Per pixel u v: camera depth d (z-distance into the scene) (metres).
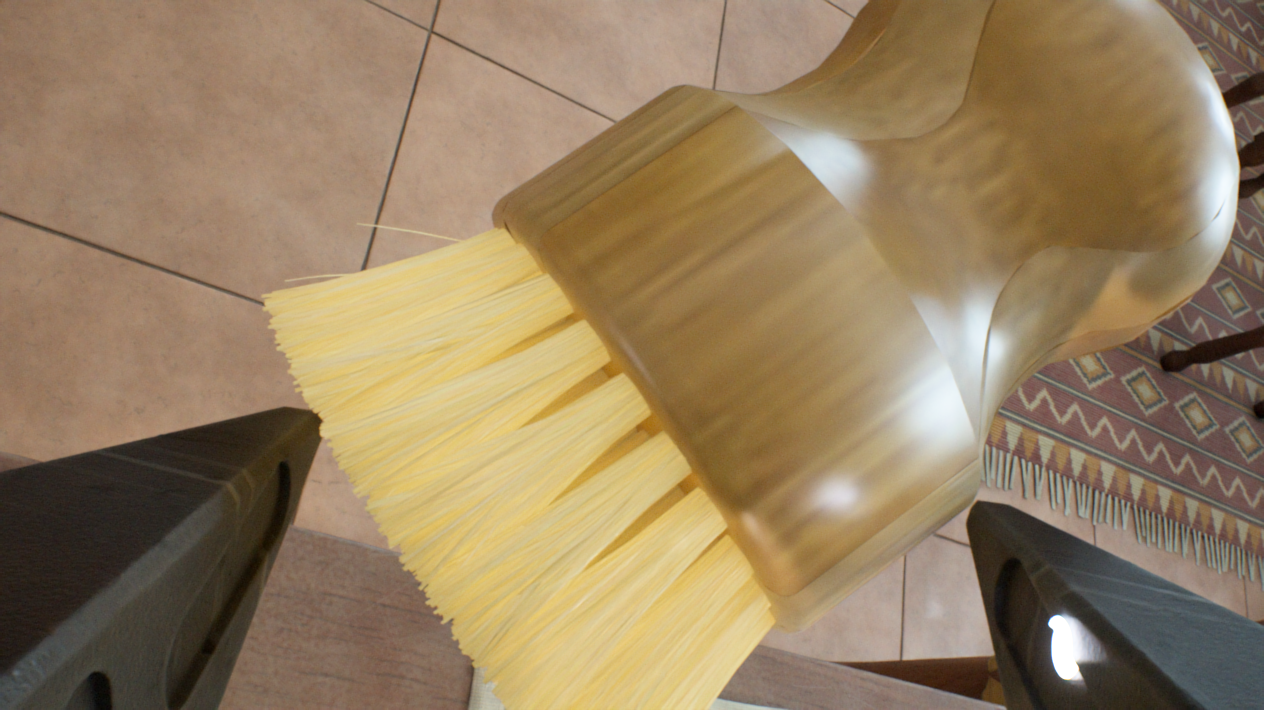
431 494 0.075
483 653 0.074
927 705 0.390
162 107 1.058
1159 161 0.090
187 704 0.073
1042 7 0.091
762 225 0.083
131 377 0.971
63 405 0.935
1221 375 1.967
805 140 0.088
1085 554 0.091
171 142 1.052
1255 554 1.866
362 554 0.296
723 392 0.080
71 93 1.015
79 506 0.070
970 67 0.093
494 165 1.248
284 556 0.285
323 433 0.076
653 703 0.085
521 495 0.078
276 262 1.075
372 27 1.213
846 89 0.097
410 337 0.083
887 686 0.383
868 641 1.346
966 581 1.469
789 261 0.082
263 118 1.111
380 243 1.142
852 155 0.089
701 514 0.083
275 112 1.120
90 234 0.988
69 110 1.009
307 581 0.286
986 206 0.091
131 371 0.973
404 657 0.294
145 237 1.013
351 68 1.184
